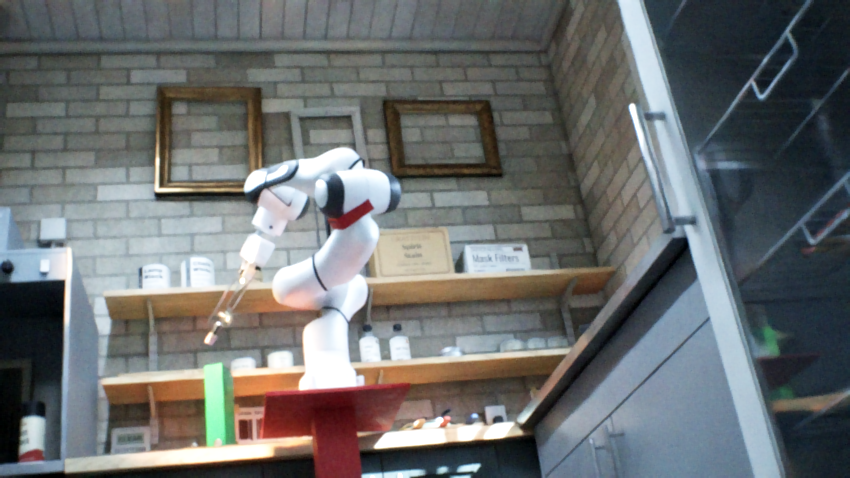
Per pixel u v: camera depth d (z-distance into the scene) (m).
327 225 3.439
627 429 2.044
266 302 3.322
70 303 2.681
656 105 1.807
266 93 3.842
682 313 1.776
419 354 3.425
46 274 2.703
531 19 4.039
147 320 3.322
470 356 3.227
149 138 3.660
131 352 3.260
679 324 1.790
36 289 2.920
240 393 3.212
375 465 2.601
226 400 2.662
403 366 3.187
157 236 3.476
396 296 3.419
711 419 1.684
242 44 3.899
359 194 2.333
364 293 2.587
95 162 3.575
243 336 3.351
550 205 3.809
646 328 1.932
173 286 3.396
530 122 3.985
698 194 1.665
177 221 3.516
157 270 3.248
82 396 2.825
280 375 3.112
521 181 3.840
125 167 3.586
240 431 3.192
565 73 3.963
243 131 3.741
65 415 2.529
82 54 3.790
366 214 2.353
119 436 3.091
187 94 3.751
